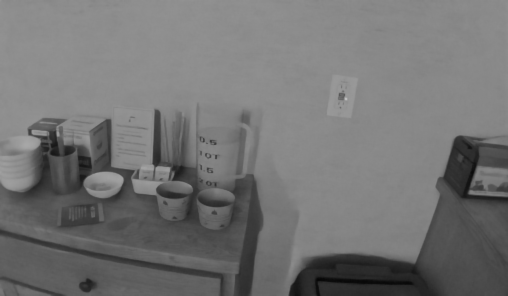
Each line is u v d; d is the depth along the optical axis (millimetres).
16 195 816
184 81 984
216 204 863
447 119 981
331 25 907
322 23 907
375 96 971
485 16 861
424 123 990
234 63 959
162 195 853
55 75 993
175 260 714
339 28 909
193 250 728
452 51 907
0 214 731
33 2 909
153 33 938
